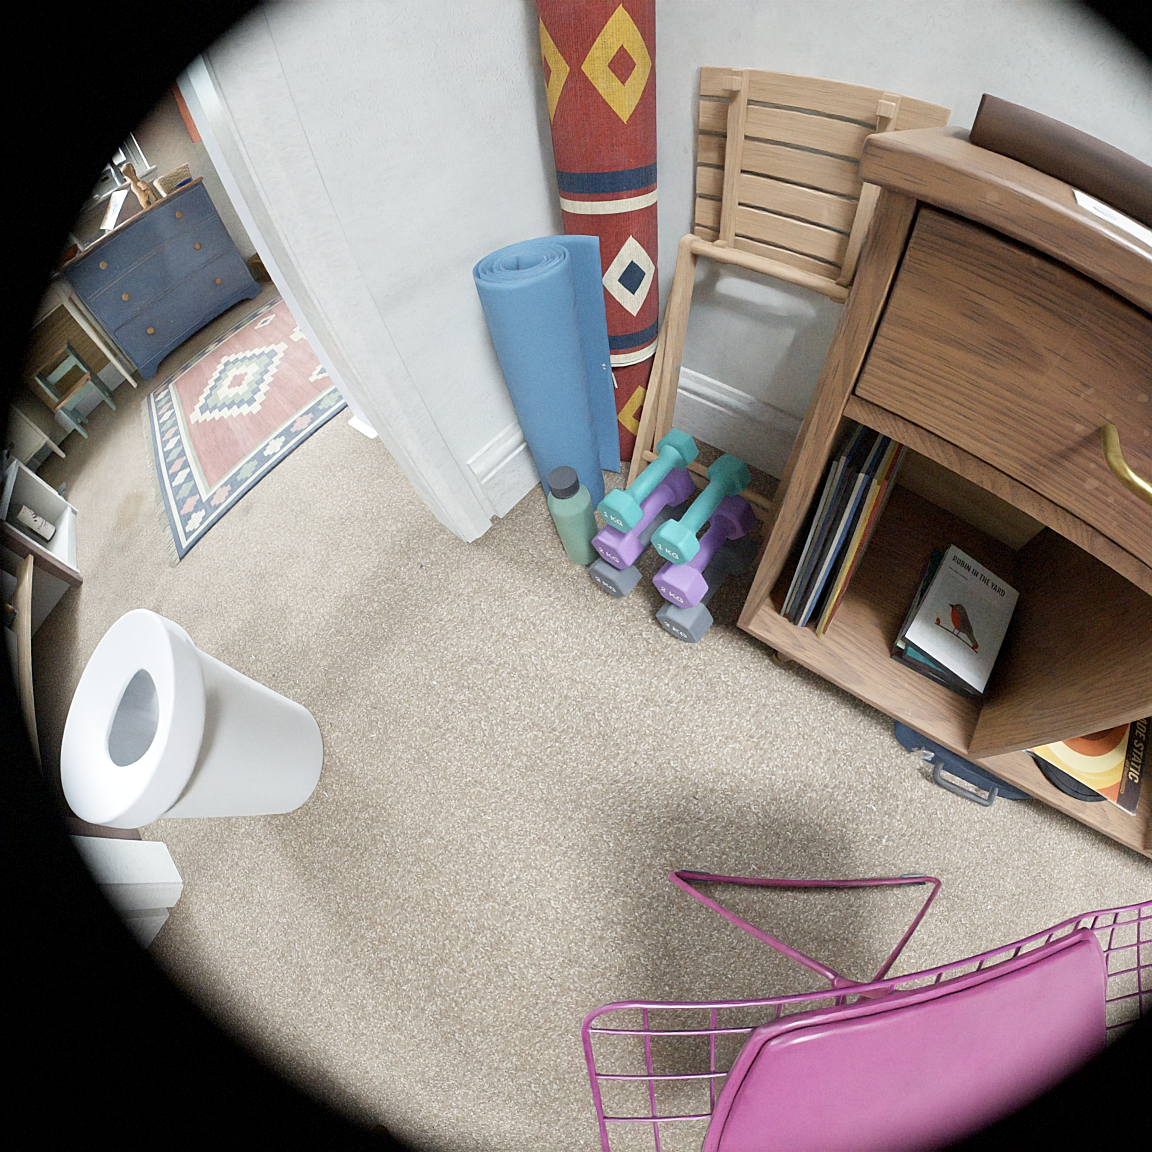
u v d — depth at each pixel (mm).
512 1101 330
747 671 727
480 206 501
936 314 182
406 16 253
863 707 688
